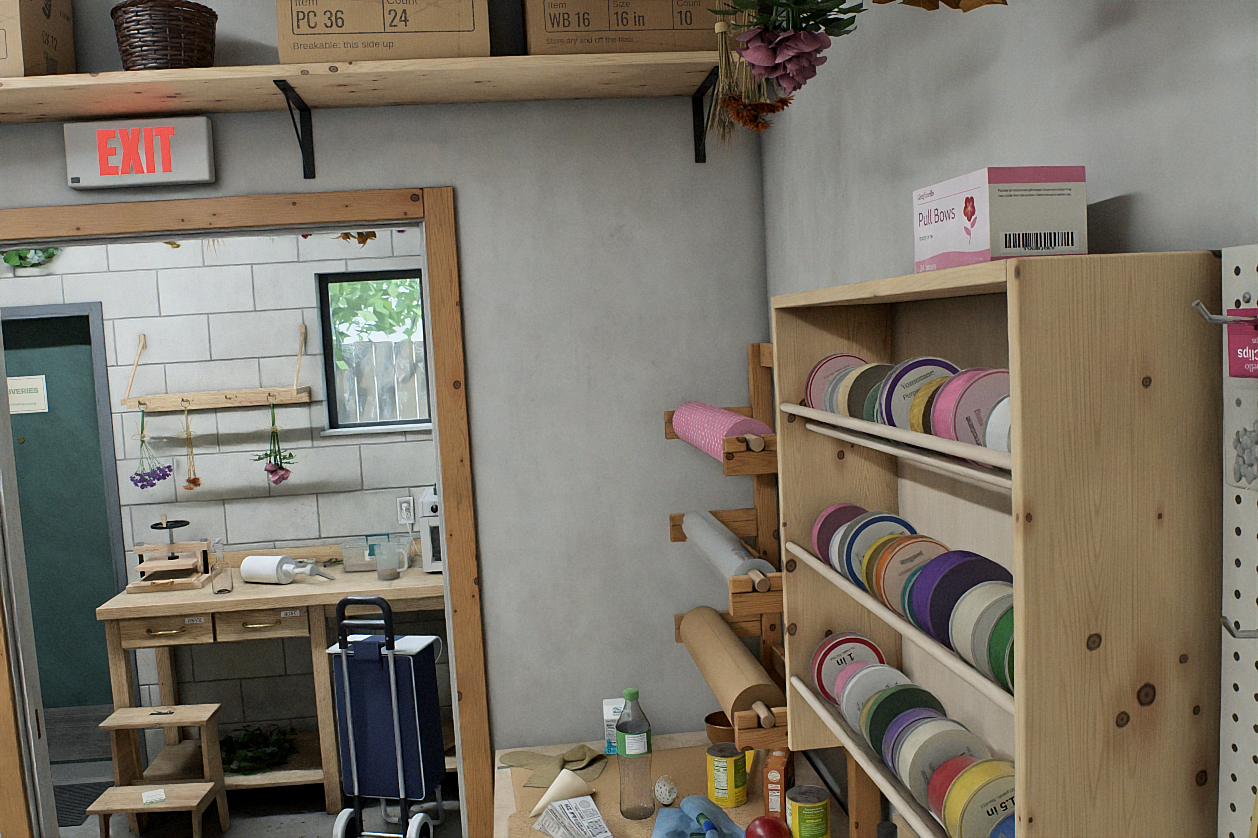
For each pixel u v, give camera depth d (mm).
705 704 2486
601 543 2427
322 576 4202
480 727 2415
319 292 4641
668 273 2393
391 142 2302
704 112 2372
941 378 1155
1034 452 834
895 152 1585
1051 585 845
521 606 2418
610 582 2437
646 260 2385
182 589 4182
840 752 2064
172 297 4470
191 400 4223
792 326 1580
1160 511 850
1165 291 835
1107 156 1027
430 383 2378
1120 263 829
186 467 4534
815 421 1596
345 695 3727
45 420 4595
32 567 4639
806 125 2030
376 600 3655
